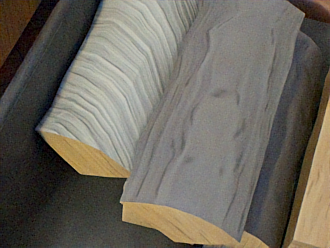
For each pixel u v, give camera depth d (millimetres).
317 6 664
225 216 406
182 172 414
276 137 493
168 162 424
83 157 460
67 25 459
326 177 455
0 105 395
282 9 485
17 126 423
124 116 452
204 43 473
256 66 458
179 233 438
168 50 488
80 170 490
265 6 481
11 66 680
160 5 493
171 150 428
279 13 483
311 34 627
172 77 474
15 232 468
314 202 446
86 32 501
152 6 491
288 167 497
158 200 409
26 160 455
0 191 426
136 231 522
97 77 462
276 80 463
